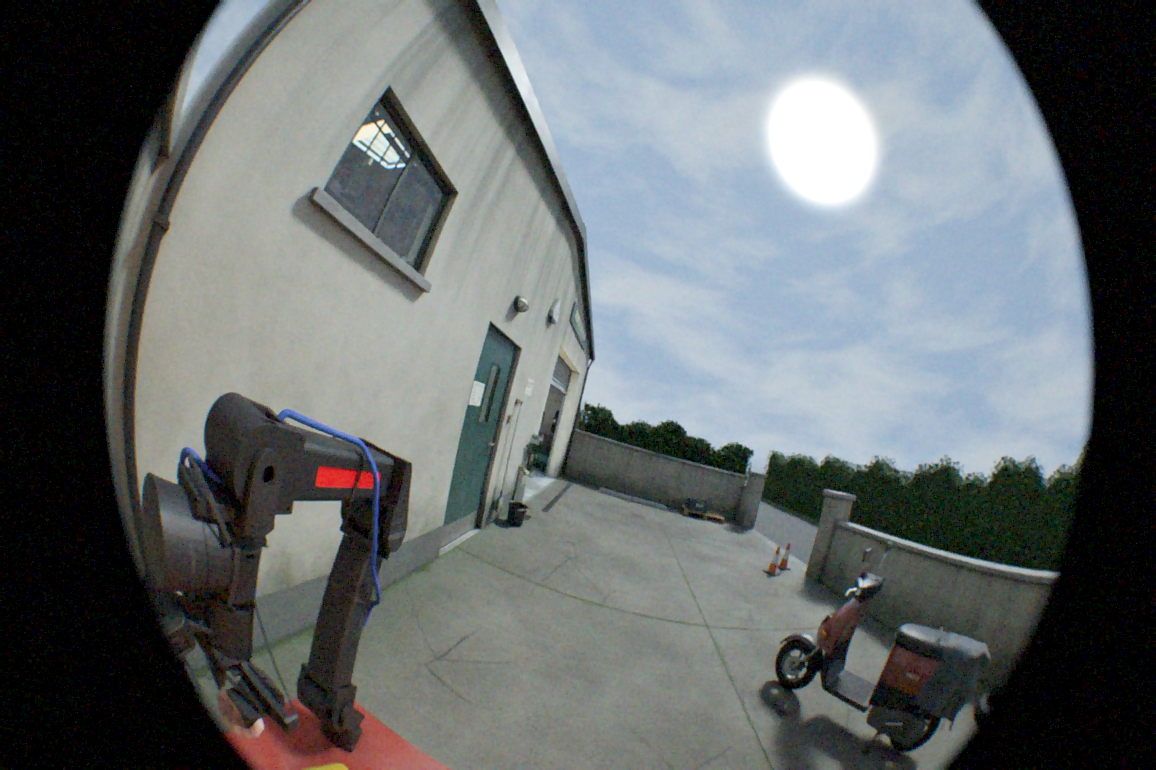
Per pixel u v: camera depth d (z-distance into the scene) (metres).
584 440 8.966
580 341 7.181
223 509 0.071
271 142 0.471
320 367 1.036
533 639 1.795
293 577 0.801
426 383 1.959
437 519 2.345
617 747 0.959
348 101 0.740
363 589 0.249
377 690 0.779
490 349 2.999
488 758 0.708
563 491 6.819
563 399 8.259
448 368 2.212
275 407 0.785
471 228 2.066
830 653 1.143
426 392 1.977
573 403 8.238
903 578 1.981
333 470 0.201
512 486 4.387
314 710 0.107
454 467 2.669
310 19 0.315
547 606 2.299
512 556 3.029
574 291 5.672
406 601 1.602
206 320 0.394
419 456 1.992
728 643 2.118
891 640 1.552
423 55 0.999
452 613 1.733
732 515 8.253
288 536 0.819
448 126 1.446
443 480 2.387
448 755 0.632
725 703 1.328
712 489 8.443
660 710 1.285
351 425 1.290
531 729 0.983
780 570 4.226
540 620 2.062
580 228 4.526
